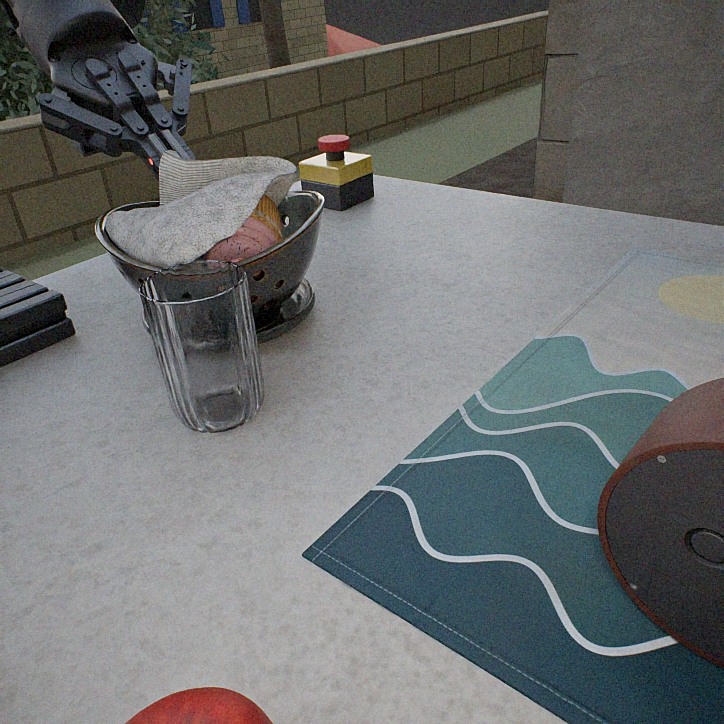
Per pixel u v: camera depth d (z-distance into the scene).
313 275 0.651
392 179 0.926
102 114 0.501
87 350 0.546
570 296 0.576
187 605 0.318
